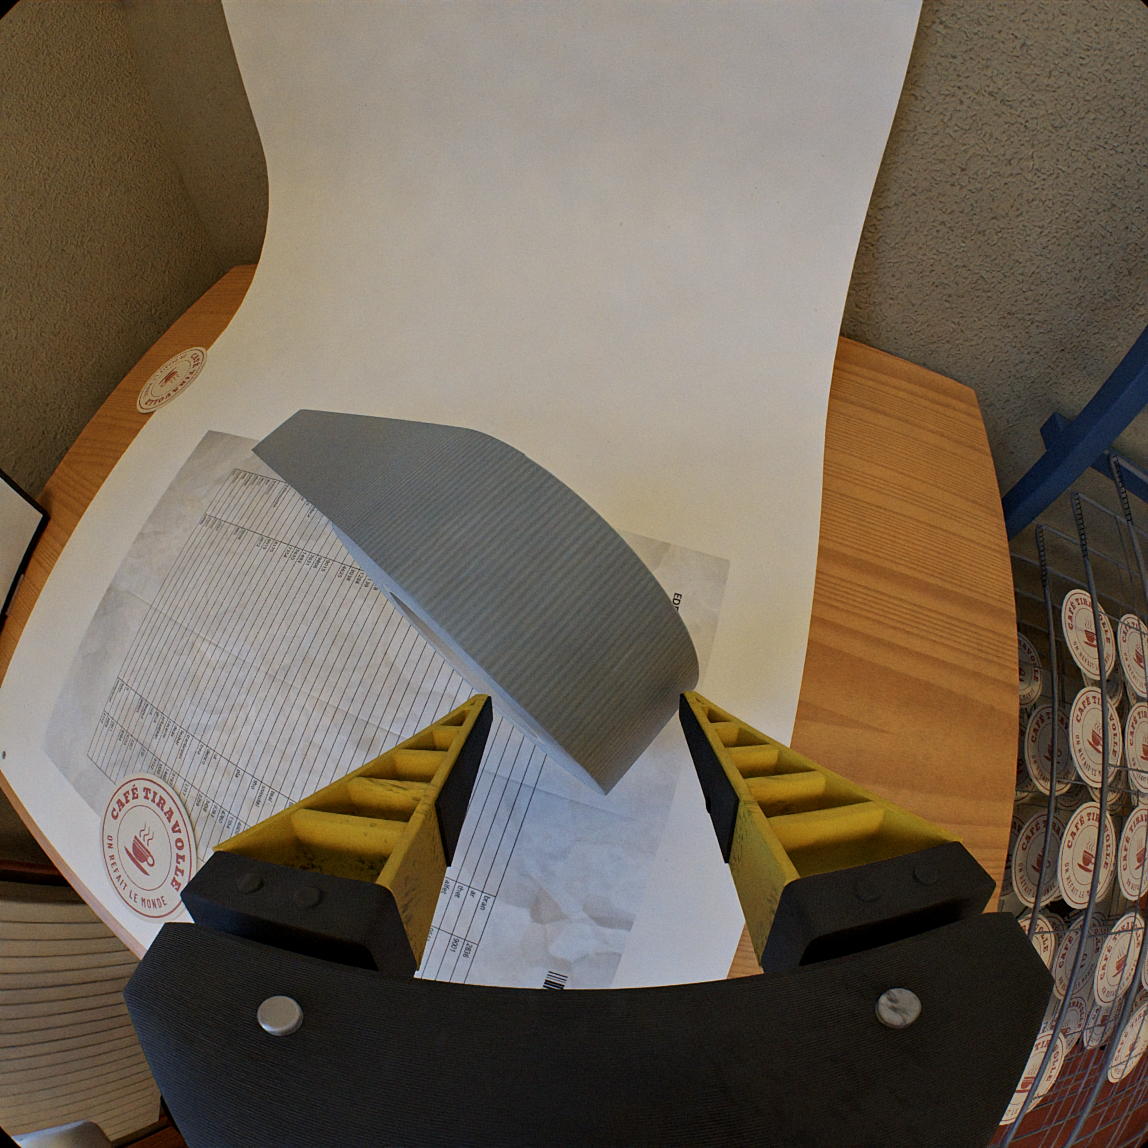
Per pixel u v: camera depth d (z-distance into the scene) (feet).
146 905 0.592
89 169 0.825
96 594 0.903
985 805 0.693
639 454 1.041
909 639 0.852
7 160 0.462
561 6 0.668
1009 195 0.717
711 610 0.879
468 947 0.627
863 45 0.556
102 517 1.012
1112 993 0.520
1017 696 0.783
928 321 1.156
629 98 0.870
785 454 1.044
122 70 0.649
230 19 0.621
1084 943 0.525
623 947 0.629
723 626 0.866
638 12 0.653
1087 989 0.882
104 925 1.331
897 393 1.166
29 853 1.127
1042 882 0.767
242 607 0.888
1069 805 1.158
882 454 1.061
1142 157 0.361
